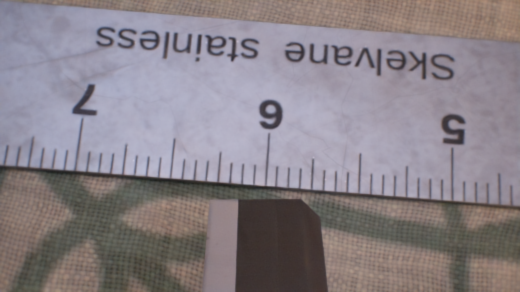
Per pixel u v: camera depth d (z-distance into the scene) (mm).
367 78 173
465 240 165
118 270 160
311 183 166
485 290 162
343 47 175
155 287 160
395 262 163
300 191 166
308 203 166
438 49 176
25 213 163
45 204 164
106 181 166
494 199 166
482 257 164
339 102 171
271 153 167
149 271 161
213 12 178
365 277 162
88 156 166
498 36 179
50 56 172
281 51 174
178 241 163
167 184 166
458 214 166
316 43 175
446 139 169
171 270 161
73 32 174
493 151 169
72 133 167
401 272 162
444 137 170
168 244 162
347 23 178
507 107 172
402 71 174
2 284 159
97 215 164
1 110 168
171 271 161
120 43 173
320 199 166
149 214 164
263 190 166
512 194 167
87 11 176
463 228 165
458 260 163
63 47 173
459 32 179
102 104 169
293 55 174
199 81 172
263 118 170
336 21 178
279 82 172
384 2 180
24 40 173
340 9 179
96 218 163
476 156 169
